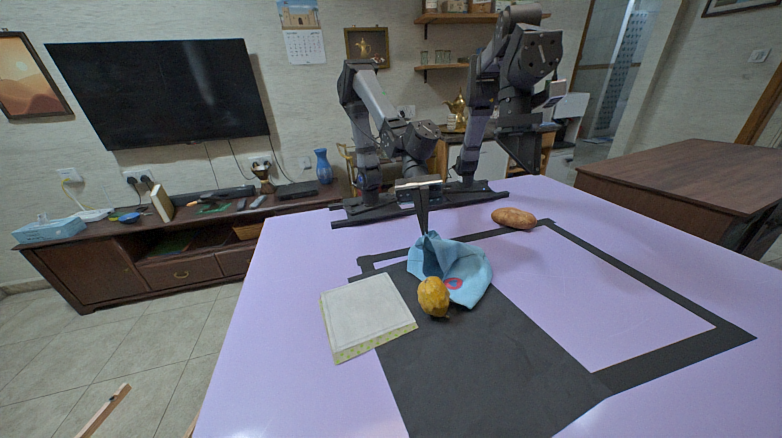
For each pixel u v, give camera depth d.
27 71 1.357
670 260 0.611
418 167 0.564
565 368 0.403
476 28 1.861
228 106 1.627
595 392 0.371
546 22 1.973
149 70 1.449
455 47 1.882
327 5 1.576
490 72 0.613
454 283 0.567
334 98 1.824
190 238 1.779
